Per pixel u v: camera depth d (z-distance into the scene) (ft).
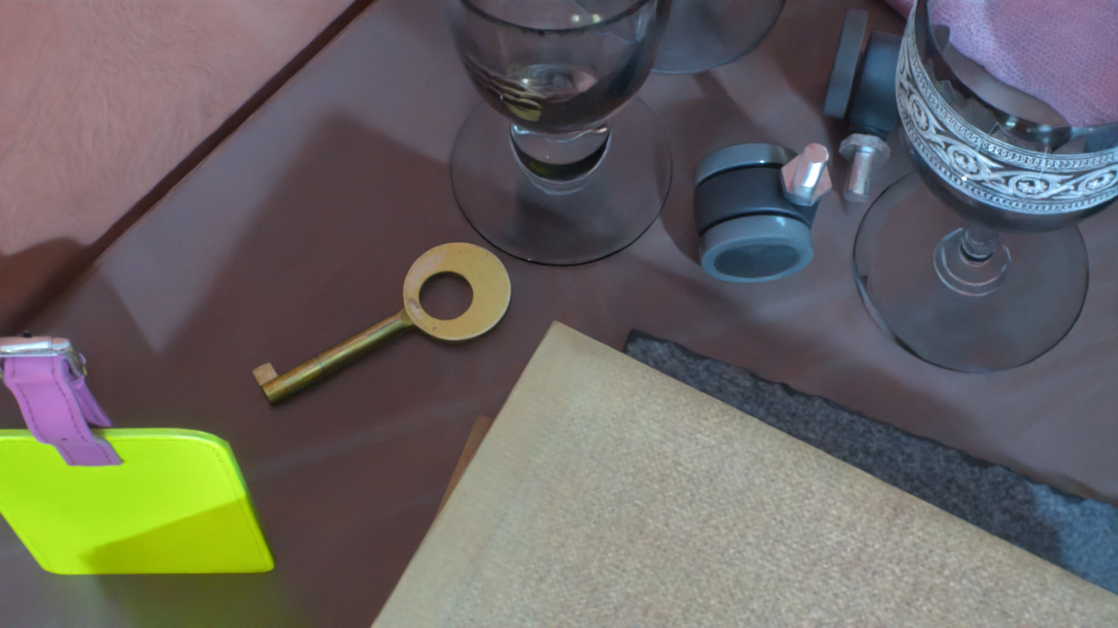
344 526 2.298
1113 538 2.231
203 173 2.459
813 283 2.397
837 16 2.526
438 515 1.837
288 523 2.300
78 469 1.999
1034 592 1.804
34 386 1.793
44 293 2.456
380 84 2.499
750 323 2.380
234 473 2.012
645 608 1.805
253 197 2.447
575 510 1.838
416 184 2.450
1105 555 2.225
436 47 2.517
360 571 2.279
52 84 2.196
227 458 1.976
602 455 1.856
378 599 2.267
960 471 2.261
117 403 2.354
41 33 2.124
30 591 2.275
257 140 2.474
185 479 2.025
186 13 2.309
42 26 2.118
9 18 2.067
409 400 2.351
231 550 2.213
